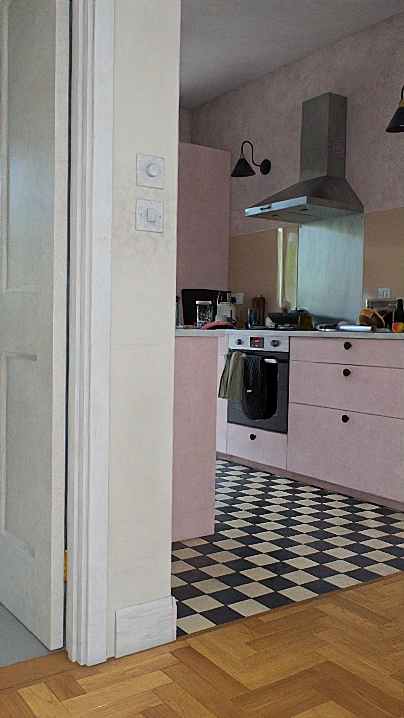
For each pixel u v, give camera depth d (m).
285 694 1.646
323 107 4.329
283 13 4.075
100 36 1.692
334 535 2.934
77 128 1.720
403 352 3.270
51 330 1.795
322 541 2.847
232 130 5.408
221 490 3.712
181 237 5.189
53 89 1.766
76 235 1.732
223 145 5.511
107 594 1.800
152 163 1.806
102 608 1.775
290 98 4.833
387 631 2.003
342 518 3.203
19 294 1.976
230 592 2.277
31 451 1.947
